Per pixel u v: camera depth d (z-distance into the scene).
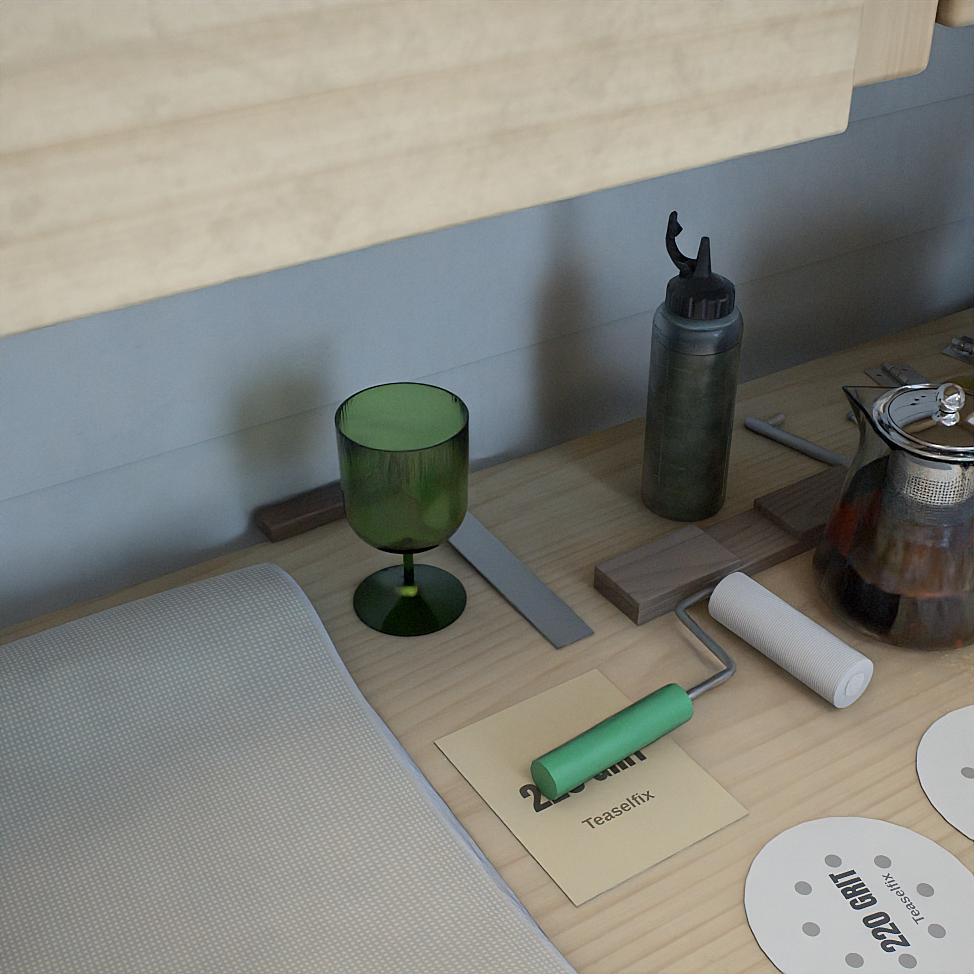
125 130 0.203
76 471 0.900
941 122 1.162
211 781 0.777
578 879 0.730
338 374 0.970
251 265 0.224
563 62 0.236
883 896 0.720
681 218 1.064
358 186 0.227
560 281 1.032
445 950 0.681
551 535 0.981
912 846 0.747
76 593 0.946
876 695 0.846
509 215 0.982
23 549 0.910
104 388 0.883
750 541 0.954
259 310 0.915
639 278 1.070
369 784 0.778
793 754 0.806
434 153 0.232
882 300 1.232
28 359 0.848
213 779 0.778
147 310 0.874
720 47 0.251
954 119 1.169
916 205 1.193
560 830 0.758
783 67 0.261
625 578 0.910
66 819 0.755
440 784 0.788
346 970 0.673
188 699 0.814
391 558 0.960
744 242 1.110
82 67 0.195
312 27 0.210
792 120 0.269
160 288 0.218
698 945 0.698
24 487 0.886
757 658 0.874
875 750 0.808
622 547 0.969
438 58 0.223
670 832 0.756
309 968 0.676
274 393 0.950
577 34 0.235
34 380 0.857
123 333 0.873
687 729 0.823
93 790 0.771
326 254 0.231
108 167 0.204
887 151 1.145
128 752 0.789
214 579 0.895
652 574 0.914
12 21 0.188
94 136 0.201
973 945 0.694
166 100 0.204
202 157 0.211
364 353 0.973
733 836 0.756
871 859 0.740
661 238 1.063
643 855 0.743
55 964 0.680
